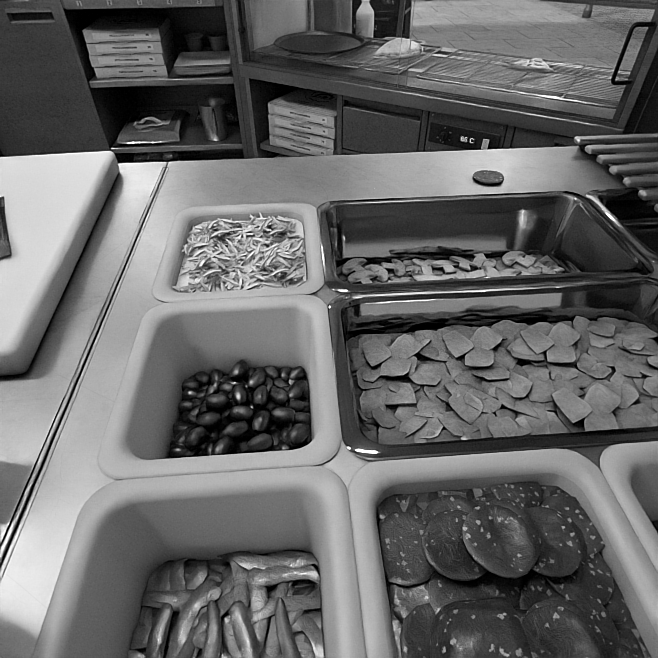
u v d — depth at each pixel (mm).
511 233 595
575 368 405
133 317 413
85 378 361
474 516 266
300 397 441
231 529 317
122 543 297
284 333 440
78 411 338
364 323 442
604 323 451
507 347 422
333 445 313
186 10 2073
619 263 491
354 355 423
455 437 359
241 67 1682
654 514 349
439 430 361
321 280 446
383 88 1462
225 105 1945
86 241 495
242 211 549
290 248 511
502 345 434
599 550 272
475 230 588
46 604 246
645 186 559
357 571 256
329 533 273
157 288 439
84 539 268
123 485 293
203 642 296
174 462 304
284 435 401
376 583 250
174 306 420
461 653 201
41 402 344
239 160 654
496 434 357
